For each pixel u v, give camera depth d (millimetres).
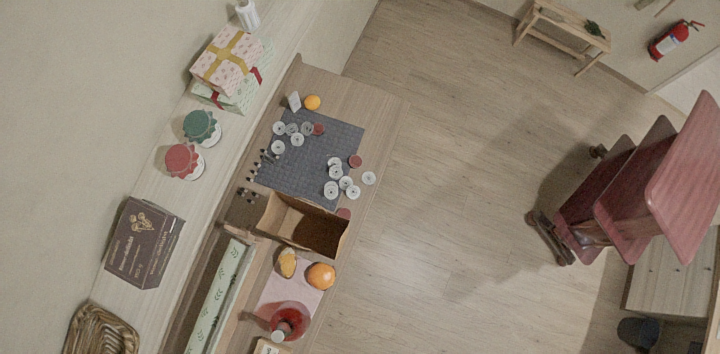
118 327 558
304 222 1285
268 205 994
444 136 2351
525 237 2183
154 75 636
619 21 2039
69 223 528
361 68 2471
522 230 2195
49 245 485
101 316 563
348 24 2013
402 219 2199
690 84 2616
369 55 2502
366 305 2057
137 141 663
